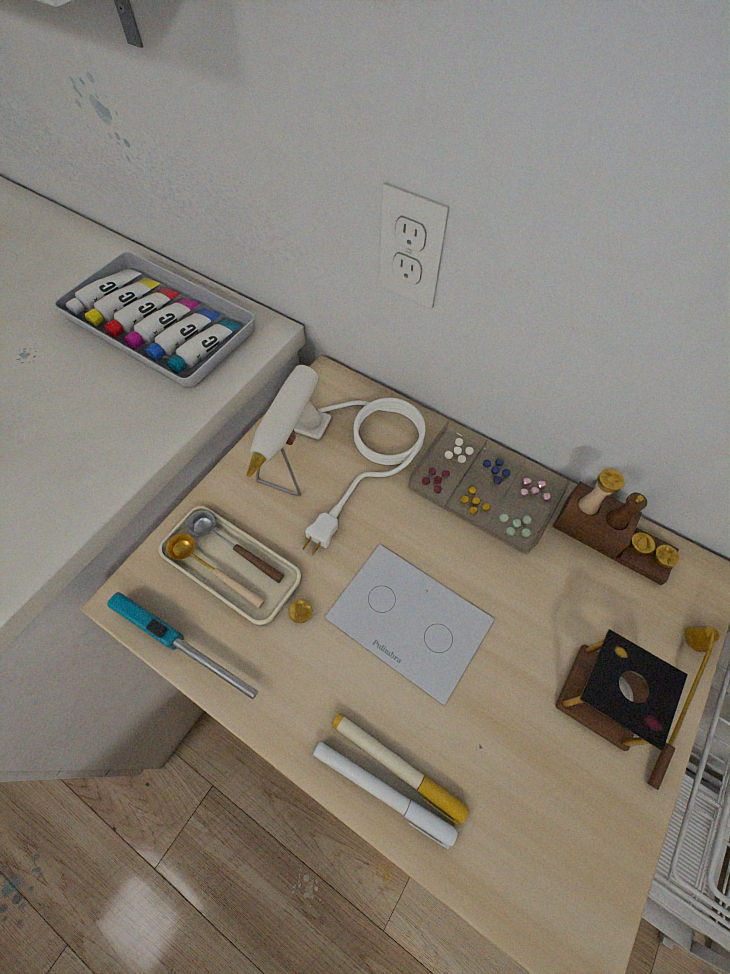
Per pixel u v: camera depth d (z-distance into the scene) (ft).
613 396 1.651
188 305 2.252
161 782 3.656
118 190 2.371
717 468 1.630
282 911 3.298
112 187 2.381
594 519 1.800
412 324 1.929
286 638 1.721
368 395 2.246
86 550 1.780
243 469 2.054
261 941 3.224
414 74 1.266
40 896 3.334
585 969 1.307
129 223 2.531
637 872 1.406
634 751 1.554
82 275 2.443
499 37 1.112
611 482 1.655
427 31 1.181
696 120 1.029
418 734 1.576
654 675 1.449
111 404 2.053
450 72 1.217
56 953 3.194
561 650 1.703
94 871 3.400
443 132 1.332
